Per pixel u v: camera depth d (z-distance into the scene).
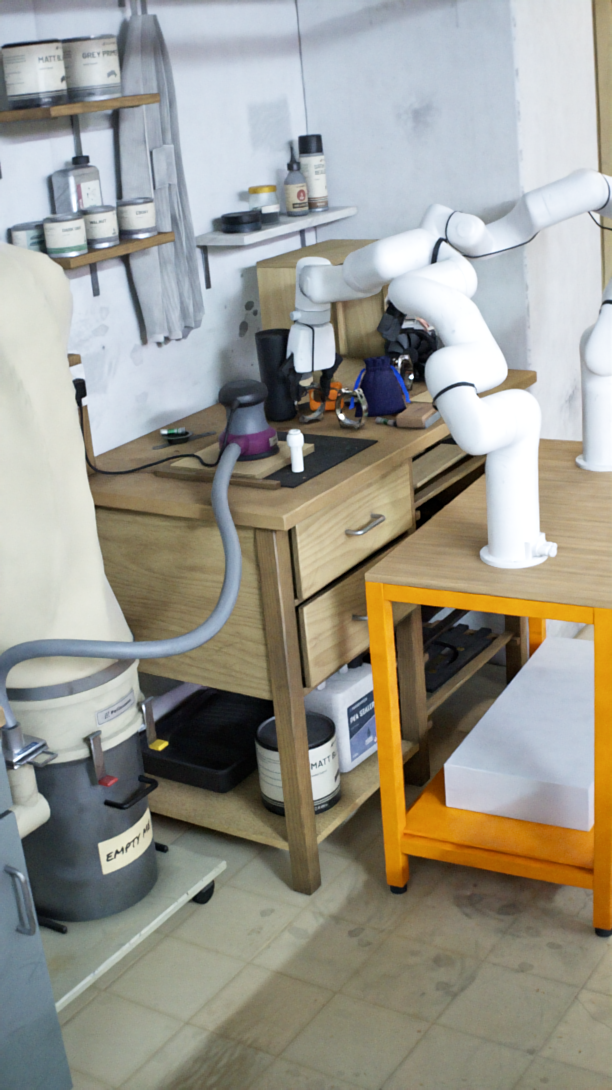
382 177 3.396
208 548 2.614
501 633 3.673
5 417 2.293
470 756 2.767
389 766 2.653
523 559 2.496
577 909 2.655
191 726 3.208
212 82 3.121
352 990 2.485
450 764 2.744
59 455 2.372
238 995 2.498
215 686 2.730
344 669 3.024
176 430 2.967
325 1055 2.322
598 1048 2.271
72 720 2.443
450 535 2.675
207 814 2.896
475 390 2.417
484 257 2.939
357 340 3.525
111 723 2.493
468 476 3.460
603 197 2.812
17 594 2.397
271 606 2.567
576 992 2.418
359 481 2.659
